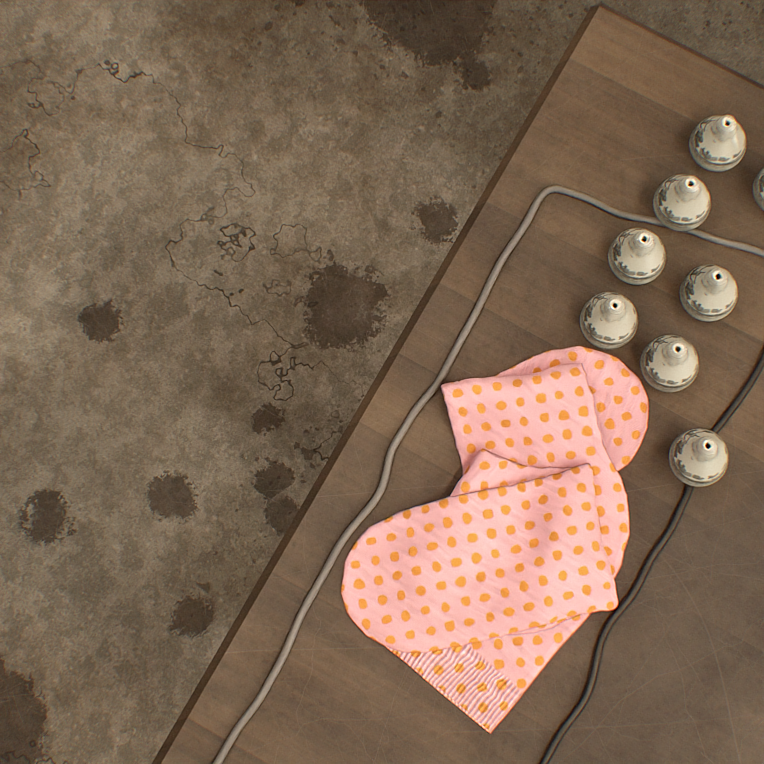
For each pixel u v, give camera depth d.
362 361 1.841
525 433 0.992
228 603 1.783
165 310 1.854
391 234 1.873
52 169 1.891
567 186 1.038
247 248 1.870
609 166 1.040
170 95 1.910
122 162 1.893
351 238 1.872
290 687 0.971
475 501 0.980
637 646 0.975
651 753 0.962
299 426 1.825
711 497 0.994
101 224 1.877
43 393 1.834
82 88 1.913
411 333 1.017
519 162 1.041
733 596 0.981
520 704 0.968
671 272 1.025
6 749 1.751
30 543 1.798
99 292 1.859
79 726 1.755
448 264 1.028
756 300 1.021
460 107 1.906
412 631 0.972
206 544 1.797
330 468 1.000
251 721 0.967
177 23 1.930
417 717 0.967
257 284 1.861
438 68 1.916
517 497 0.984
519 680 0.969
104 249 1.870
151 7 1.934
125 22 1.930
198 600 1.784
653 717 0.966
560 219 1.033
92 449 1.820
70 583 1.788
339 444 1.006
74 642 1.775
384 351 1.843
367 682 0.971
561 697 0.969
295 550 0.988
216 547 1.796
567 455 0.990
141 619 1.780
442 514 0.981
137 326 1.851
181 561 1.793
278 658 0.972
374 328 1.849
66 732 1.754
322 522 0.992
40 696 1.762
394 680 0.972
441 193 1.883
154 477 1.813
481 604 0.973
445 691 0.968
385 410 1.007
